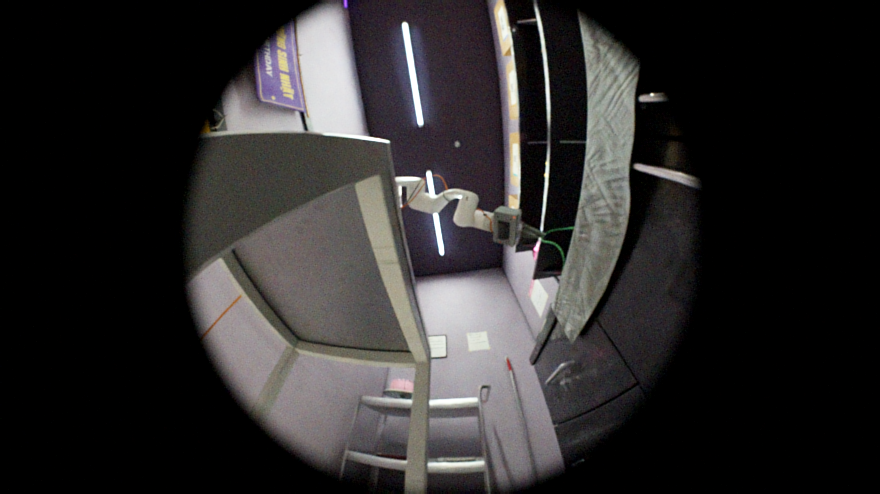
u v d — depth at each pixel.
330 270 0.227
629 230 0.198
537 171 0.974
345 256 0.214
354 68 1.321
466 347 1.591
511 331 1.658
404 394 0.952
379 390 1.200
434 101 1.587
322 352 0.323
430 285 2.505
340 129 1.170
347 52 1.148
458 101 1.587
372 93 1.520
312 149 0.058
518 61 0.676
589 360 0.282
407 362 0.313
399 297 0.210
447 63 1.388
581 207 0.291
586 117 0.551
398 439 0.901
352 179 0.092
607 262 0.234
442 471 0.464
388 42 1.251
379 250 0.176
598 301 0.273
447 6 1.052
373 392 1.108
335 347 0.338
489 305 2.022
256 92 0.417
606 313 0.249
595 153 0.223
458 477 0.636
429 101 1.587
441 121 1.691
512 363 1.359
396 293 0.206
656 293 0.149
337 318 0.285
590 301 0.280
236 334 0.357
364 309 0.267
